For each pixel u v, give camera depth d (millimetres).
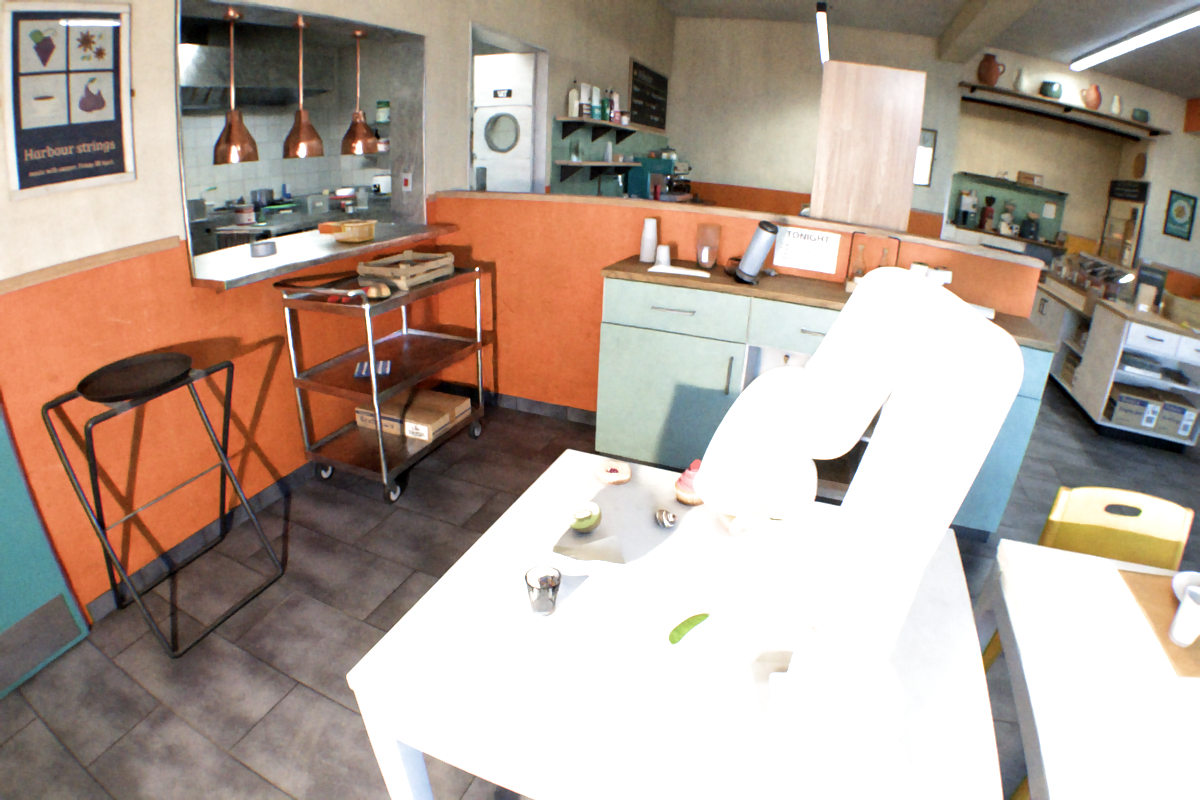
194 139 5033
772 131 6296
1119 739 566
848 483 2428
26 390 1289
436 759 1348
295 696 1469
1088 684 662
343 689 1518
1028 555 955
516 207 2879
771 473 583
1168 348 2931
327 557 2048
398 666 714
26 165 1135
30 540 1303
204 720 1336
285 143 2180
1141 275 3272
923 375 373
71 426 1449
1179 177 4632
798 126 6170
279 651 1612
